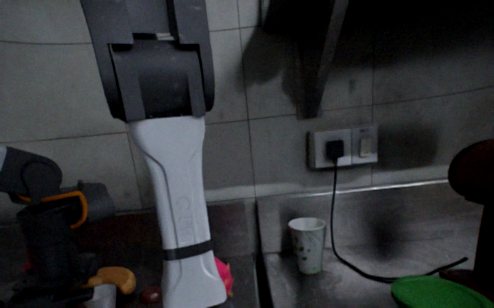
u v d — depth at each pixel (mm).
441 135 705
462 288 379
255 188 734
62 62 663
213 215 720
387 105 687
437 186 704
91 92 678
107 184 730
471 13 649
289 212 719
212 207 715
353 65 666
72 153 711
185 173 257
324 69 548
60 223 420
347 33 650
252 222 756
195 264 280
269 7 527
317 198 710
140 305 577
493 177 464
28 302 418
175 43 240
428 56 664
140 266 753
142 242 736
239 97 681
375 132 657
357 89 678
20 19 647
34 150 709
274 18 580
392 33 652
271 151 711
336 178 666
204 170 722
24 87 676
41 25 648
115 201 741
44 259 421
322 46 513
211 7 637
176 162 253
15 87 676
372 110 690
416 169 724
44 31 650
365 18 644
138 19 256
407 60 665
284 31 648
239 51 657
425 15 646
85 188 455
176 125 246
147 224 725
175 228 266
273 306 526
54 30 649
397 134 703
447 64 668
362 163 684
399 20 646
